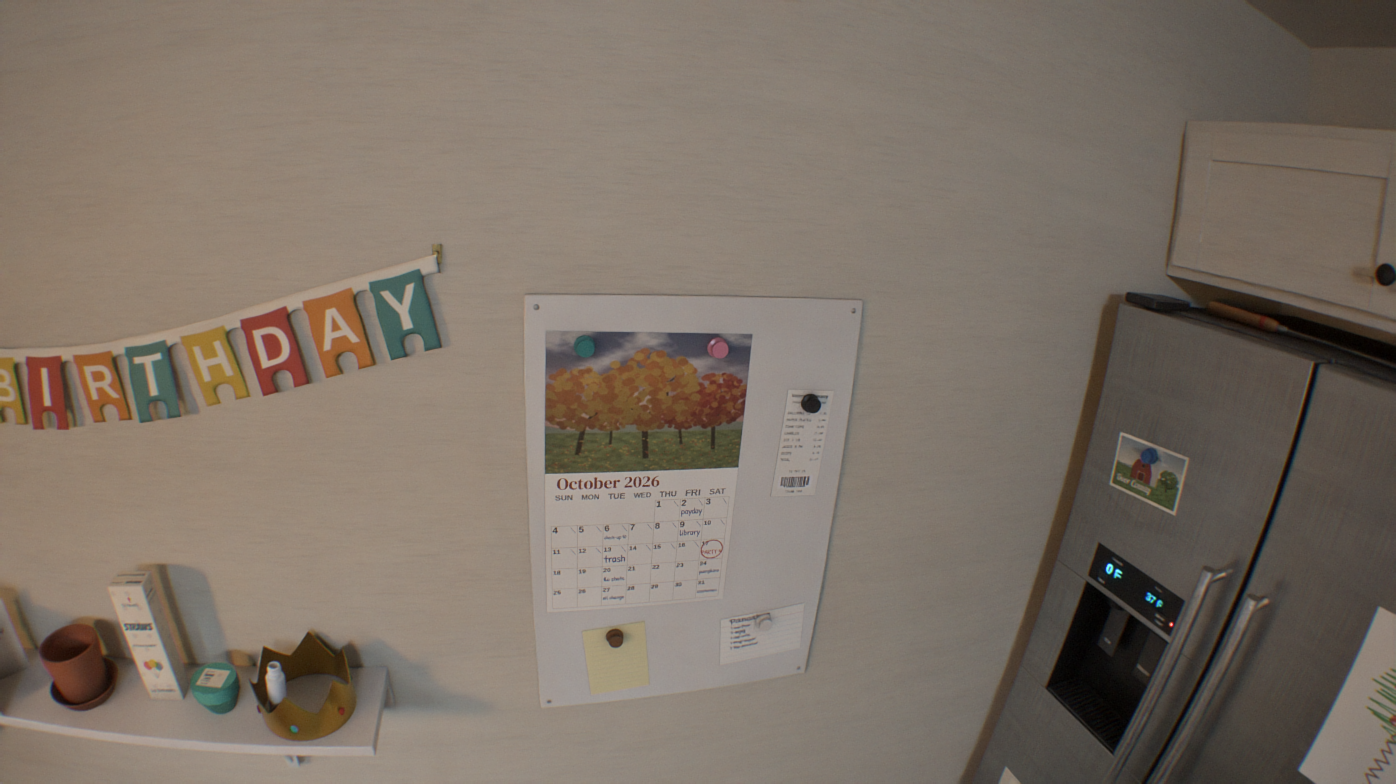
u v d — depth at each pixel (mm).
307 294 715
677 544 948
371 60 670
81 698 647
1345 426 604
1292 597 661
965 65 864
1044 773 1104
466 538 872
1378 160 636
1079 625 1102
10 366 611
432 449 824
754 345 889
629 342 841
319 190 696
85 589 729
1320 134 741
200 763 858
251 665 836
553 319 807
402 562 857
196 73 612
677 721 1074
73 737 776
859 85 833
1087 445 1156
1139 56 942
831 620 1094
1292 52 1060
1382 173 633
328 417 774
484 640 926
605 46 738
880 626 1134
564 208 783
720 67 781
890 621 1137
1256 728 679
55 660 656
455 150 728
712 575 981
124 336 667
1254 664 705
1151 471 933
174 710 709
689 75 774
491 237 770
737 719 1111
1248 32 1004
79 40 547
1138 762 884
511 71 718
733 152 817
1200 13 956
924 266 939
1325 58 1044
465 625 911
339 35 651
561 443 856
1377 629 525
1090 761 992
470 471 846
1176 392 888
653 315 840
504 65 714
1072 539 1105
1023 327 1025
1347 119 1020
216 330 691
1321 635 607
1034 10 866
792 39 792
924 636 1178
